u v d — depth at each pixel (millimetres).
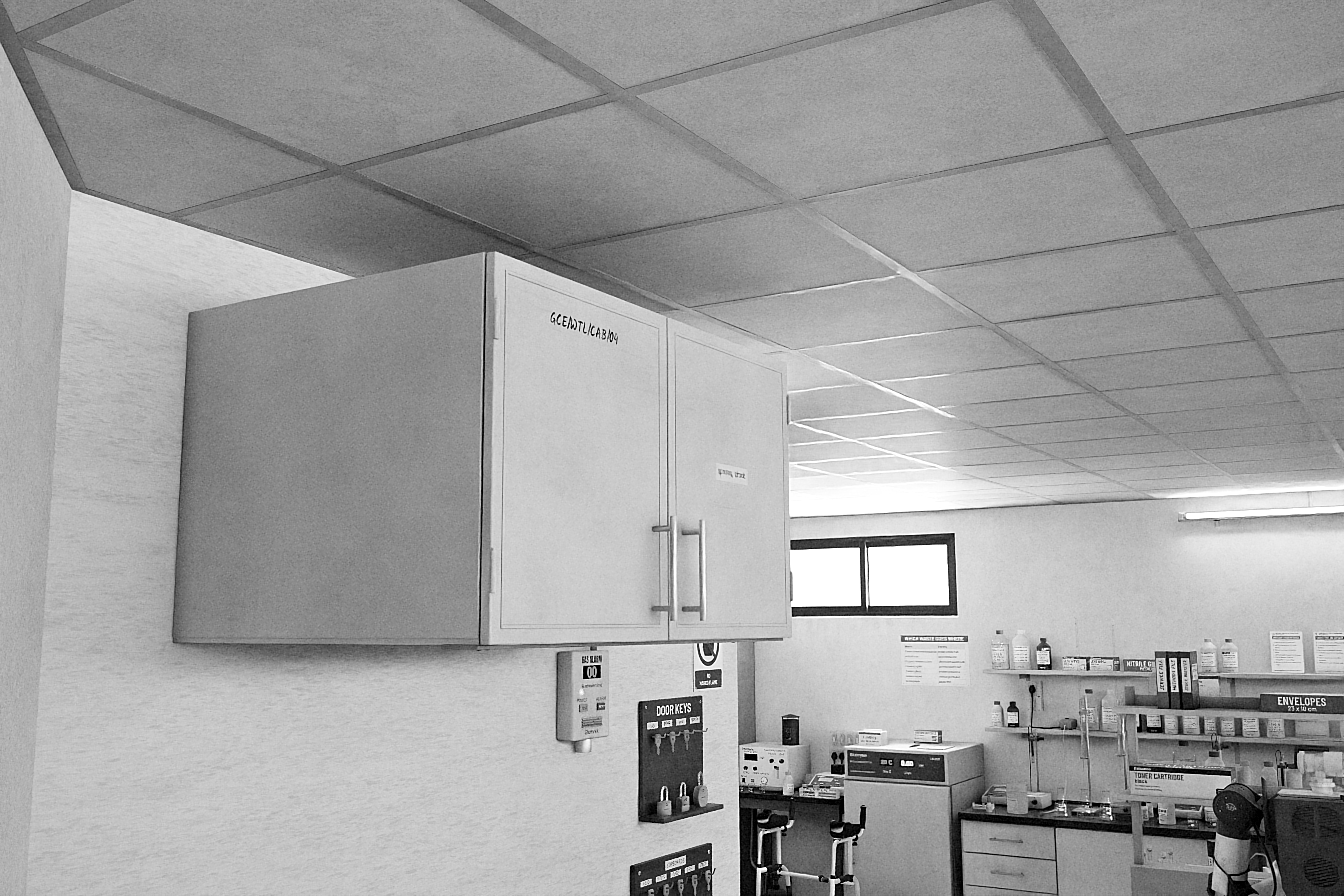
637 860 3106
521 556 1757
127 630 1968
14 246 1570
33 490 1744
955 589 7490
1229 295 2605
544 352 1840
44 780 1835
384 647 2434
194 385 2078
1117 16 1406
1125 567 6987
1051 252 2299
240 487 1987
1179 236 2211
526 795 2763
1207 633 6724
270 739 2186
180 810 2023
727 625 2232
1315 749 3551
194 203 2019
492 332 1747
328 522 1873
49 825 1836
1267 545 6620
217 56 1498
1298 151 1812
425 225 2134
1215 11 1396
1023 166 1869
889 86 1588
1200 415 4126
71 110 1653
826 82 1576
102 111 1656
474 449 1738
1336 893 3314
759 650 8127
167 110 1654
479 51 1487
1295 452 5036
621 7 1383
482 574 1705
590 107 1646
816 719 7861
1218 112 1672
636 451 2028
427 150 1794
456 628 1717
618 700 3091
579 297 1924
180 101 1623
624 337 2025
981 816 6554
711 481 2227
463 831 2583
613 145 1781
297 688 2245
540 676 2838
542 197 1997
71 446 1913
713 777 3448
